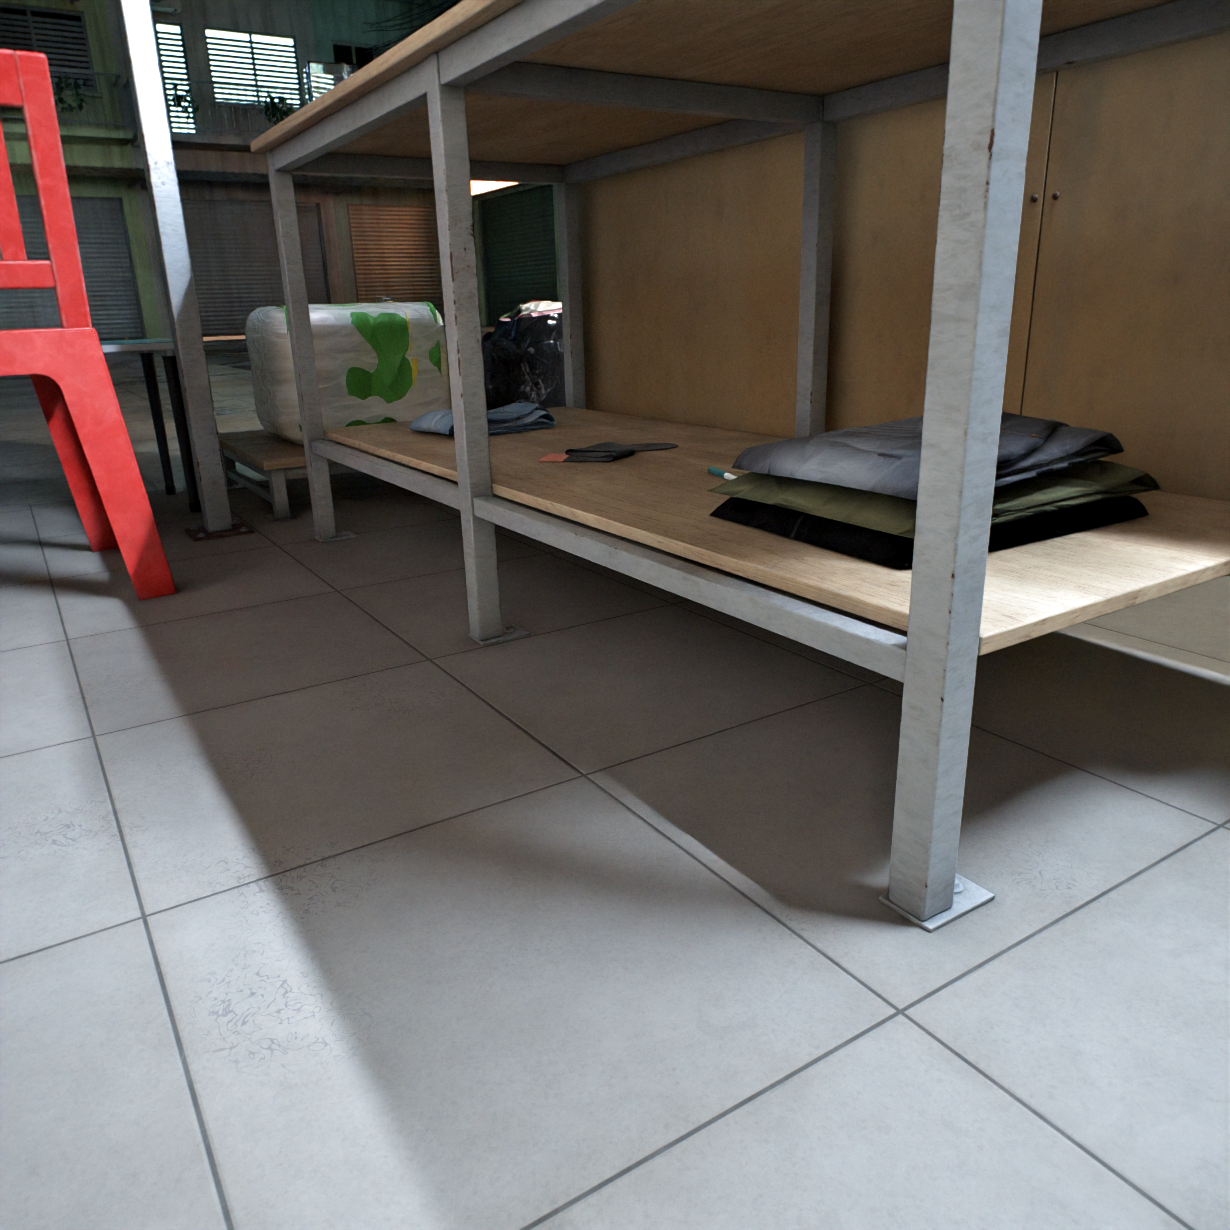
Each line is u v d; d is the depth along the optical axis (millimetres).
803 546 893
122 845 839
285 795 918
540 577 1626
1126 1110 538
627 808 875
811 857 790
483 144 1719
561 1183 504
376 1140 533
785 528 932
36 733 1073
